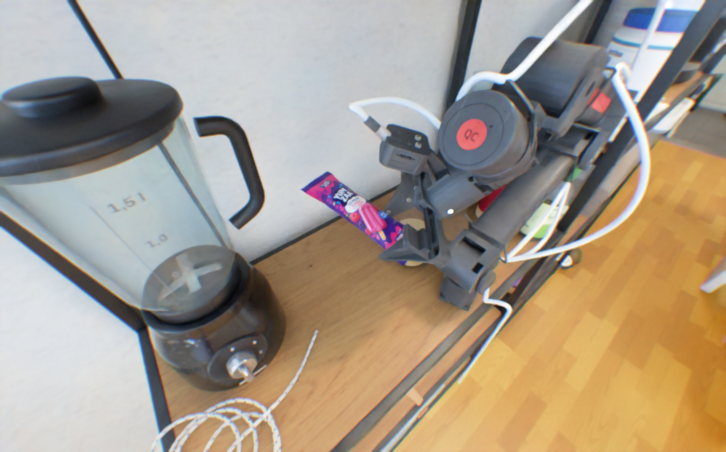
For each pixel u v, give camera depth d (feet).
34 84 0.610
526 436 3.410
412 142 0.909
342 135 1.858
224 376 1.150
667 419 3.520
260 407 1.235
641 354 4.099
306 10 1.315
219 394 1.287
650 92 1.380
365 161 2.137
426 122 2.358
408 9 1.661
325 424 1.199
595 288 4.924
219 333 1.060
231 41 1.195
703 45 2.259
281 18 1.268
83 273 1.202
